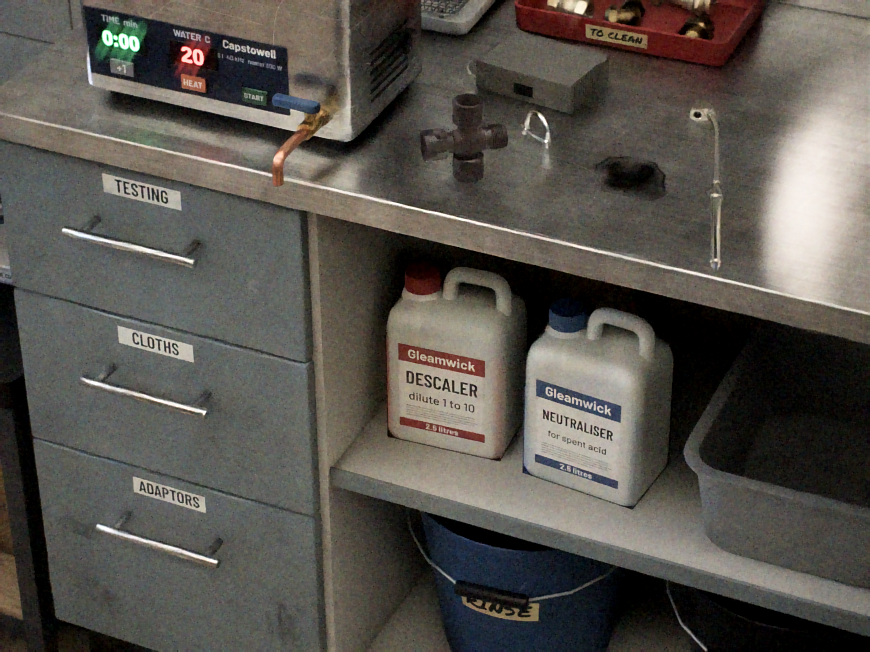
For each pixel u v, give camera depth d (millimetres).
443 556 2827
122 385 2763
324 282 2584
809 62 2666
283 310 2590
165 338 2691
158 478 2819
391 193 2435
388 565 2971
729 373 2664
